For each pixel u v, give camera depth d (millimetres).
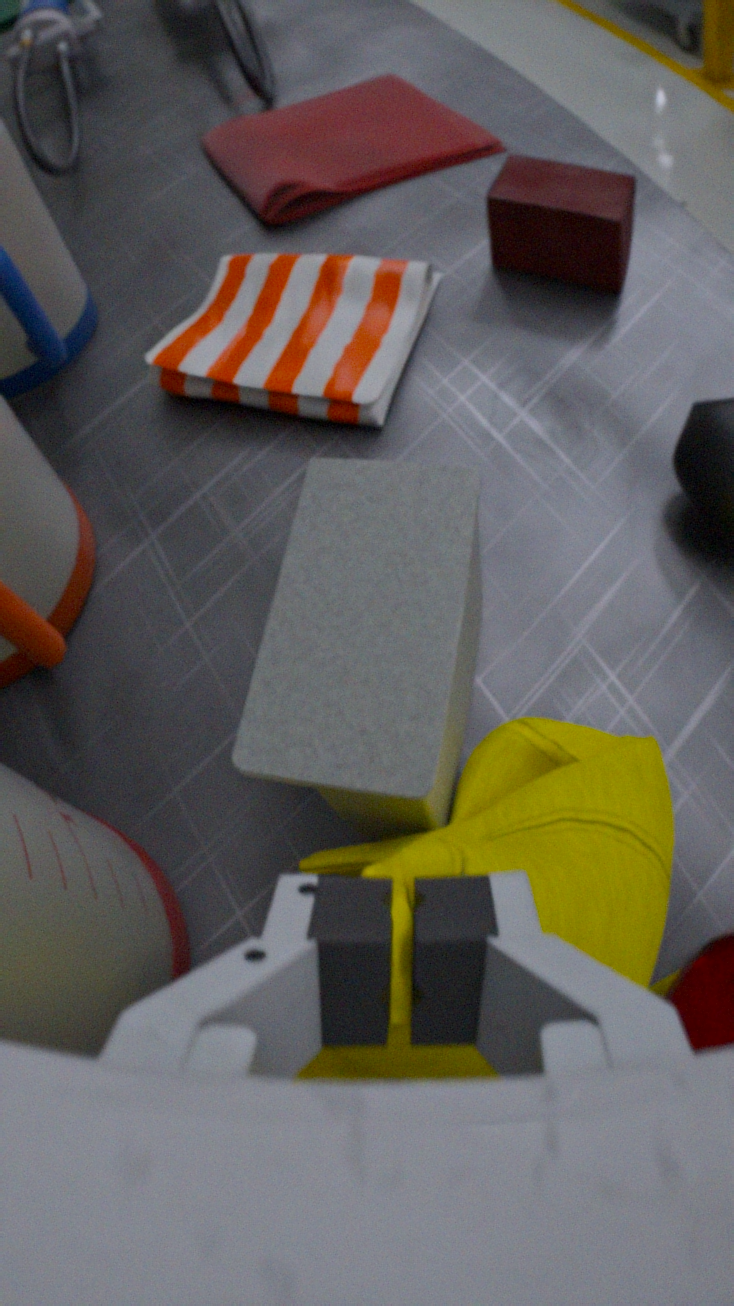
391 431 372
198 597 354
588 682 289
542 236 373
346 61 595
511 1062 74
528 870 141
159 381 407
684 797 256
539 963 72
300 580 237
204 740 320
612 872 168
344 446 375
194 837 300
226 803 304
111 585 370
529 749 258
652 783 215
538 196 360
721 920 230
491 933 79
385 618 224
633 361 356
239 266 433
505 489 340
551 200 356
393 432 371
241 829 297
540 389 362
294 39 650
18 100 533
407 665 215
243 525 367
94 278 503
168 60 696
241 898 284
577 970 69
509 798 214
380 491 245
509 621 310
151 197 540
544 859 159
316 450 378
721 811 249
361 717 211
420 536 234
